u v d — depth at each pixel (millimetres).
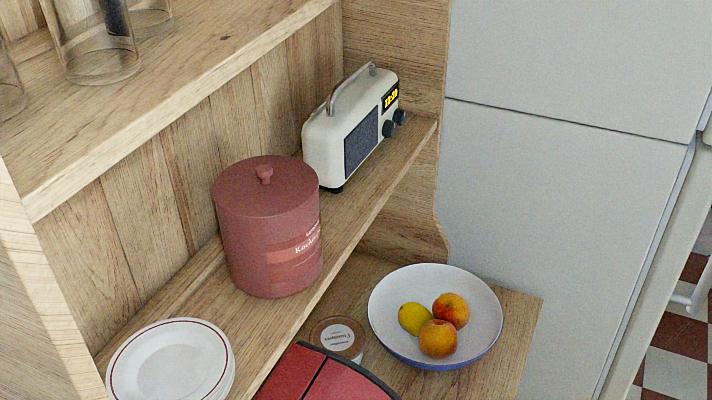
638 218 1054
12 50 462
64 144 354
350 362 902
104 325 664
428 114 1053
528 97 1014
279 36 503
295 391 860
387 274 1280
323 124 821
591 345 1268
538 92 1001
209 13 517
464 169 1153
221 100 759
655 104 931
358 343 1069
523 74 994
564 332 1280
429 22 955
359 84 910
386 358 1108
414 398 1041
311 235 696
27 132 365
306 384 869
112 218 636
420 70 1011
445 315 1099
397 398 899
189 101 416
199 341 632
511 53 983
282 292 715
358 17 1004
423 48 986
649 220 1047
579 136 1014
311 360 902
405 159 953
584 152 1027
